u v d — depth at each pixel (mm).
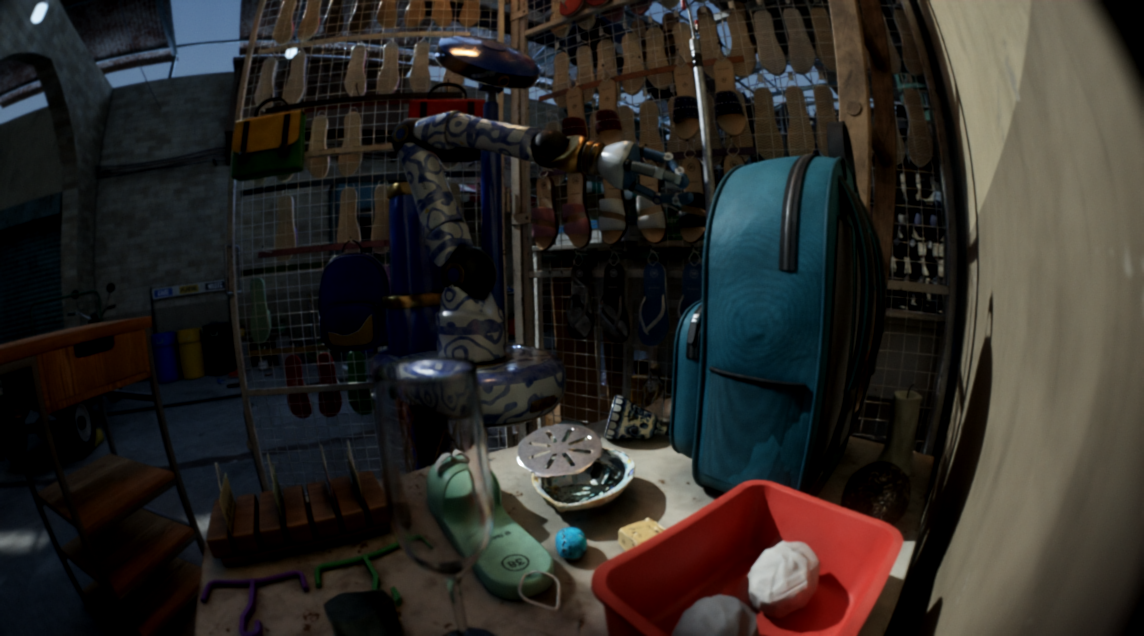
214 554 277
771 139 994
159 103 3245
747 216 364
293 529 328
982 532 152
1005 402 181
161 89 3197
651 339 1241
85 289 2876
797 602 226
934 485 719
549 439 512
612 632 223
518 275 1535
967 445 341
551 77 6852
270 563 309
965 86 278
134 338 806
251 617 233
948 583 191
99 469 807
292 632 231
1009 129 132
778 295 340
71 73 1494
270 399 3308
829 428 367
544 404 746
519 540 362
